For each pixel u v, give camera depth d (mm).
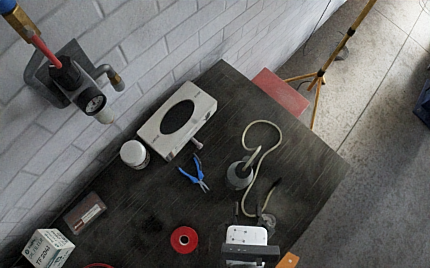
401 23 2159
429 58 2037
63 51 361
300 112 1280
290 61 1945
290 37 1505
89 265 665
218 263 687
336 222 1579
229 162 776
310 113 1812
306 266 1494
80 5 329
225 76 865
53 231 667
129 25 445
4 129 361
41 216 644
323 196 747
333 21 2104
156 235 707
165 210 730
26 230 619
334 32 2054
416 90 1913
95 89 384
